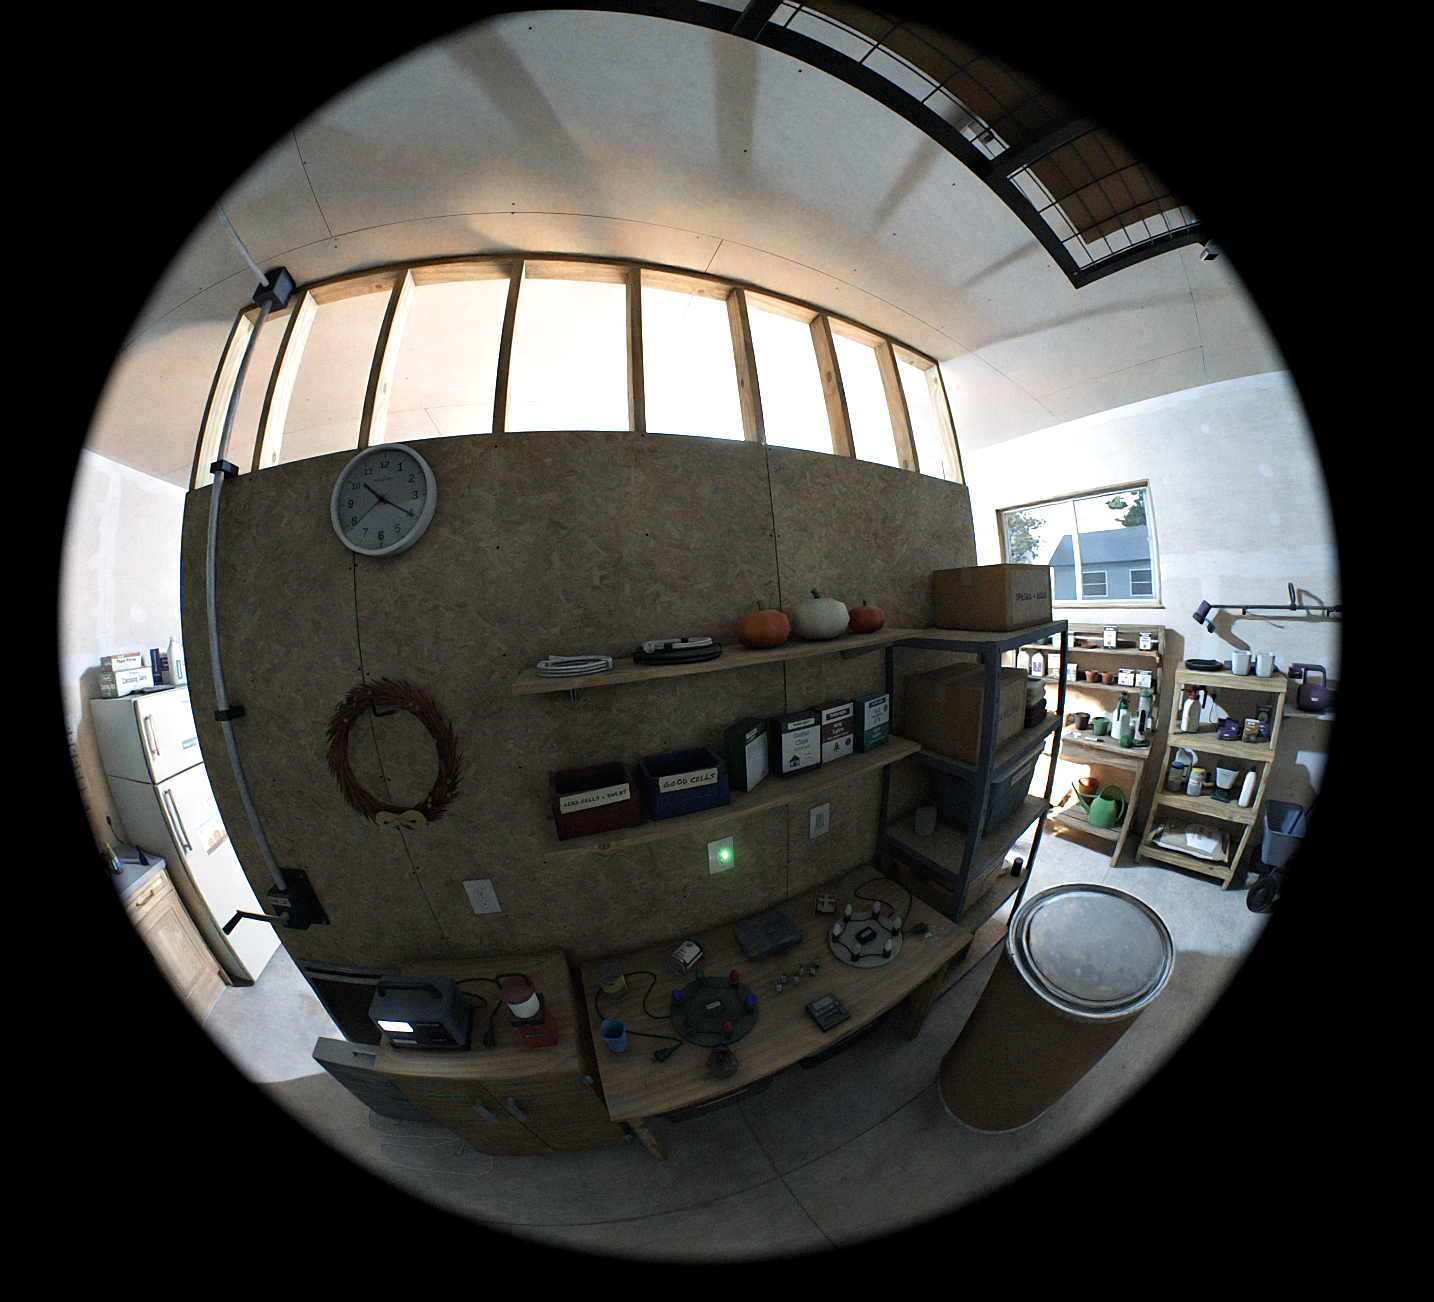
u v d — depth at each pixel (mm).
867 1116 591
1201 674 1004
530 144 441
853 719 1129
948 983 1075
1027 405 1801
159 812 510
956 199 576
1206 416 846
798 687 1194
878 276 1019
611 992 790
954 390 1807
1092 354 1086
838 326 1325
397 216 508
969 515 1555
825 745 1065
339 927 656
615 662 921
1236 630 895
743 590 1117
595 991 827
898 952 856
